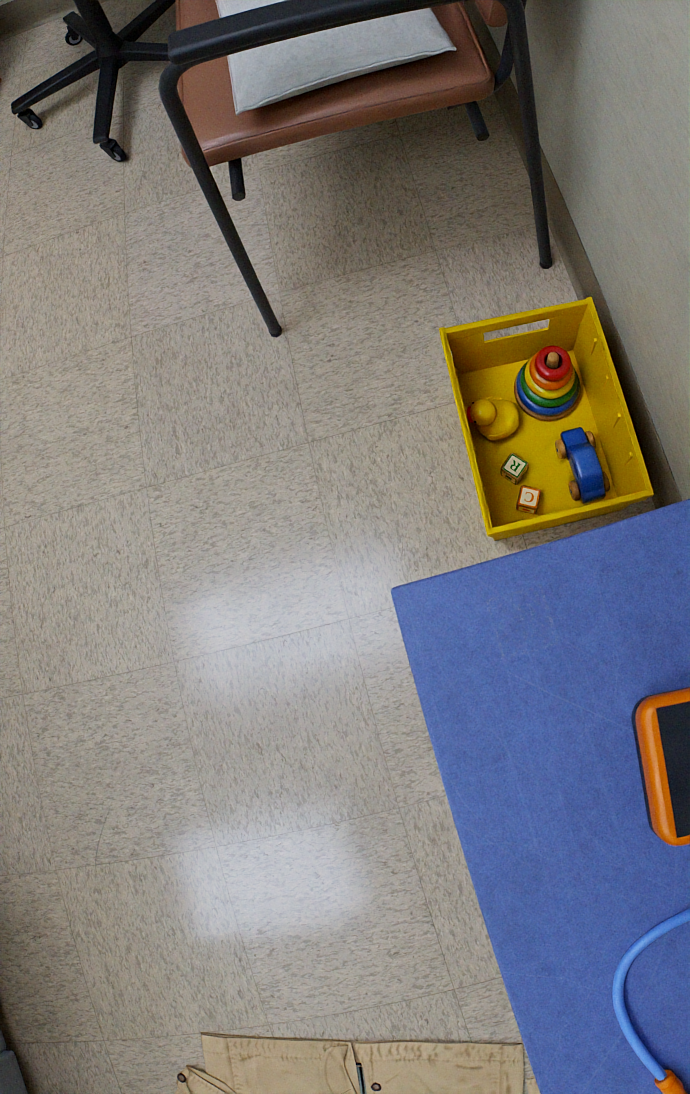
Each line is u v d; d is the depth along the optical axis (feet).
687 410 3.220
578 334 4.079
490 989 3.029
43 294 4.431
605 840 1.194
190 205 4.658
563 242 4.472
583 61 3.223
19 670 3.568
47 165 4.840
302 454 4.035
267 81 2.850
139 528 3.877
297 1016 2.955
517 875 1.172
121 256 4.522
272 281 4.432
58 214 4.667
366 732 3.508
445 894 3.213
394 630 3.696
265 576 3.792
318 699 3.565
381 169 4.736
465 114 4.909
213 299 4.392
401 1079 2.805
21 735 3.437
